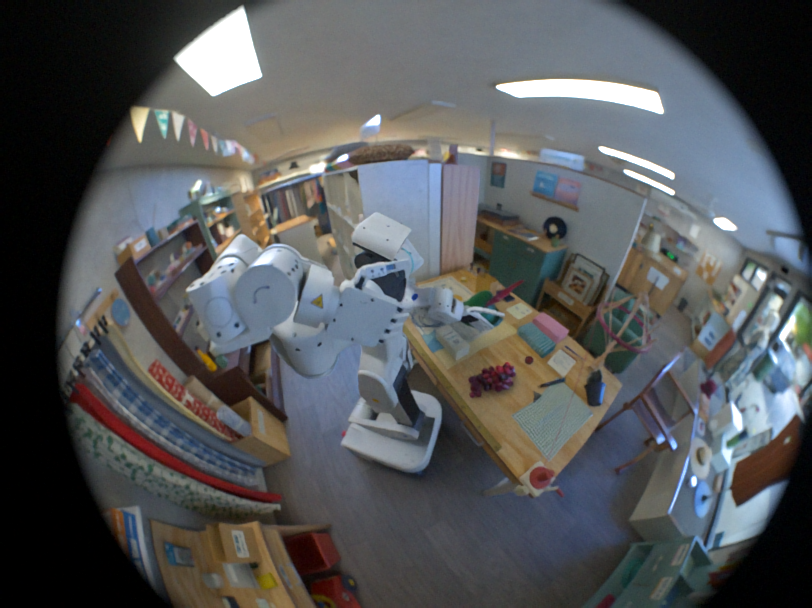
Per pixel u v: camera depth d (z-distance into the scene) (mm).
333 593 492
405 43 358
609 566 573
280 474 1175
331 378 1871
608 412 1558
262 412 1209
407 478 1289
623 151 1425
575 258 2049
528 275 2312
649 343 535
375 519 1057
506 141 3858
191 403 613
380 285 442
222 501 395
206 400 784
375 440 1141
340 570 736
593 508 984
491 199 2856
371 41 300
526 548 875
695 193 1030
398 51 428
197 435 446
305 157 3539
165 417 307
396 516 1086
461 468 1345
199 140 438
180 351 657
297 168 3618
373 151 764
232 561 186
